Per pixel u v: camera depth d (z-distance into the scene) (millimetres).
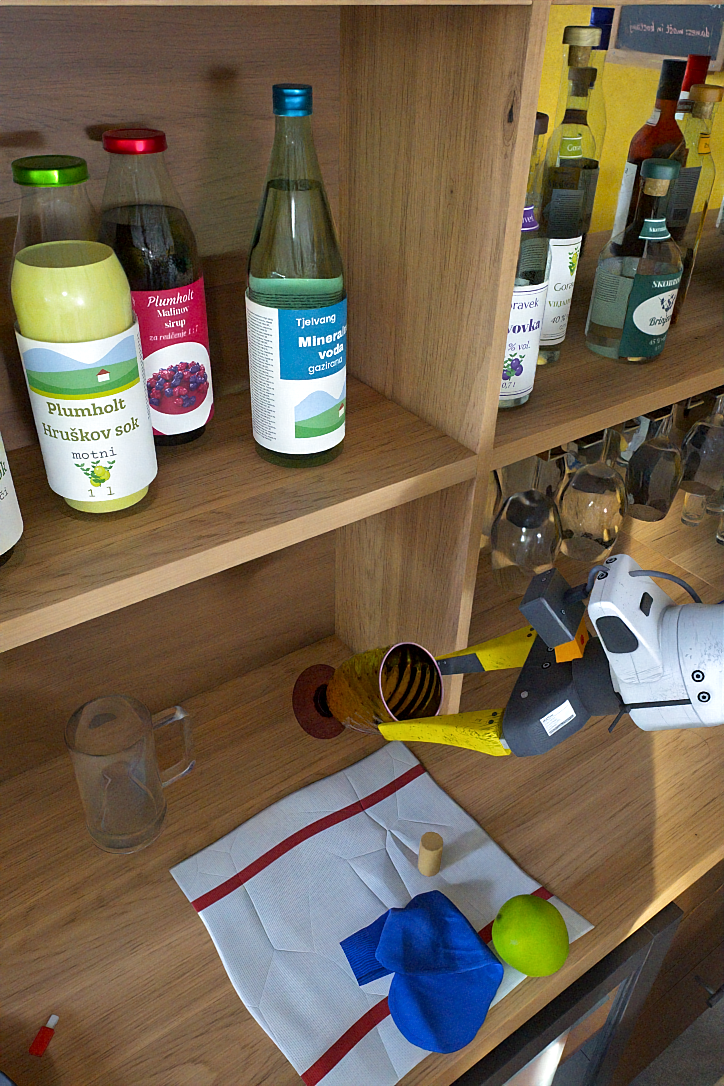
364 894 846
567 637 612
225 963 784
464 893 851
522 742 620
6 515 591
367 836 902
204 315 725
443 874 868
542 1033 790
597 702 622
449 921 817
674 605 619
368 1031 739
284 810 926
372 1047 729
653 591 608
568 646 627
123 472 652
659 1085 1531
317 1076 708
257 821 913
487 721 643
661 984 1182
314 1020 746
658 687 577
